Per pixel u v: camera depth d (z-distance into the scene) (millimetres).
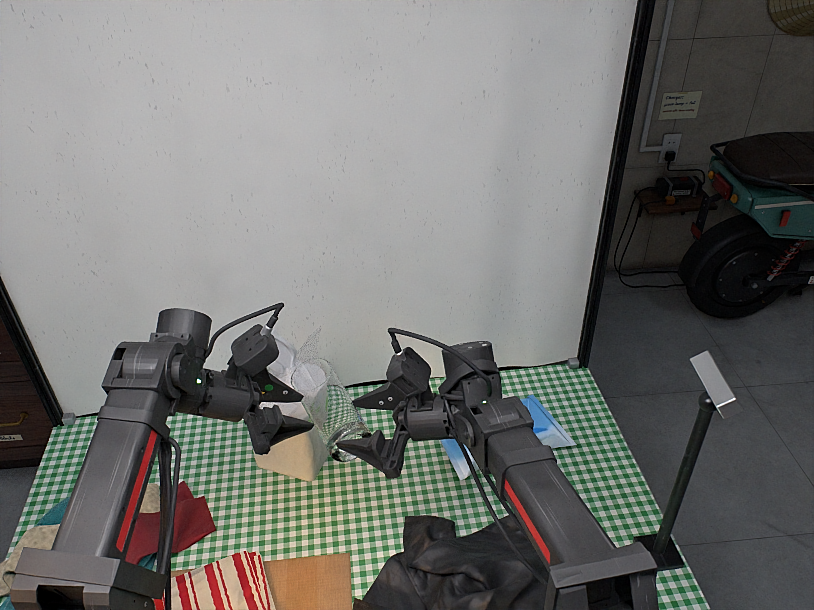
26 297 1200
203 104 1042
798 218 2319
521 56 1066
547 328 1410
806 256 2710
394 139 1123
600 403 1378
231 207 1152
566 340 1445
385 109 1090
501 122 1125
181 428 1346
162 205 1137
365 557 1116
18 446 2163
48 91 1005
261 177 1130
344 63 1036
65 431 1345
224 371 843
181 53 994
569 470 1247
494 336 1409
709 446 2276
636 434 2323
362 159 1134
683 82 2585
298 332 1329
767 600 1851
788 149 2322
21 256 1152
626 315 2832
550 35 1056
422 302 1329
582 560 576
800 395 2453
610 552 581
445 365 841
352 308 1315
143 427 678
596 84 1109
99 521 617
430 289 1311
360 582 1081
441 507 1189
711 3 2420
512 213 1238
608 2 1034
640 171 2797
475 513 1178
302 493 1218
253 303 1277
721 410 847
